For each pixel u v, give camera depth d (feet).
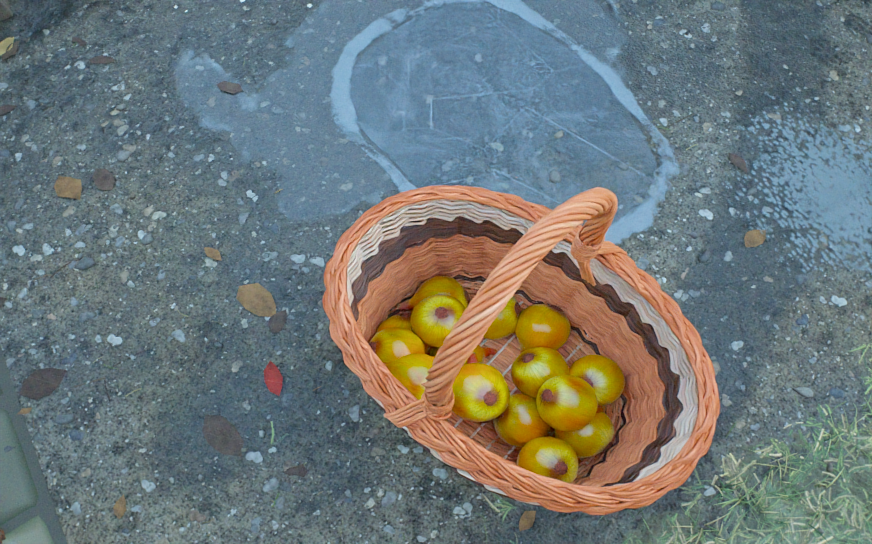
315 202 3.576
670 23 4.018
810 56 3.924
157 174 3.650
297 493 3.025
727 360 3.238
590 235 2.206
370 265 2.718
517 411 2.871
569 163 3.653
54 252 3.481
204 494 3.024
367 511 2.994
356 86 3.855
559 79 3.863
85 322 3.335
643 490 2.127
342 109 3.780
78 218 3.554
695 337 2.329
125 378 3.227
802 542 2.920
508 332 3.089
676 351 2.443
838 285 3.378
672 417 2.499
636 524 2.962
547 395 2.733
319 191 3.601
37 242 3.504
